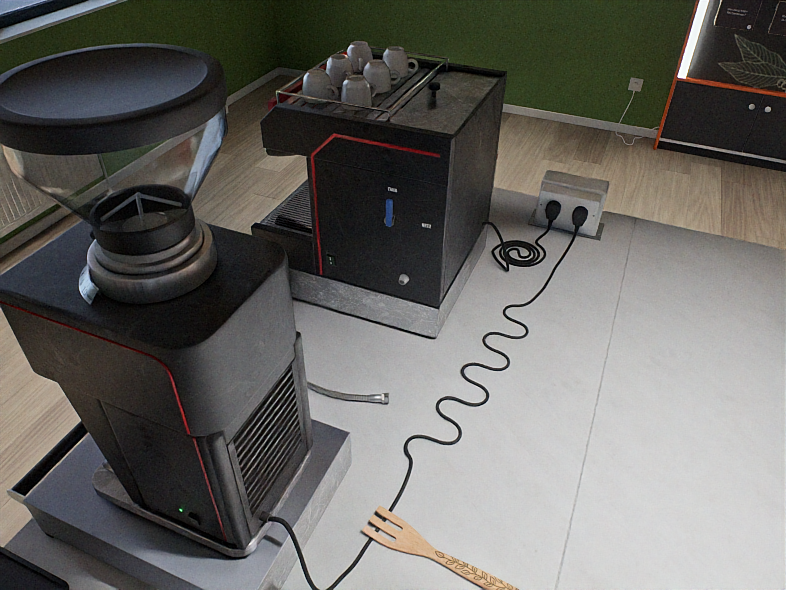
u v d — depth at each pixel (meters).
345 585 0.932
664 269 1.574
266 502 0.857
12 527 1.959
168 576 0.846
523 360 1.313
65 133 0.479
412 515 1.026
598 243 1.662
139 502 0.874
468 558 0.968
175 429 0.684
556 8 4.077
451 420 1.176
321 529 1.004
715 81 3.807
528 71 4.395
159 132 0.507
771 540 0.993
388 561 0.963
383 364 1.299
